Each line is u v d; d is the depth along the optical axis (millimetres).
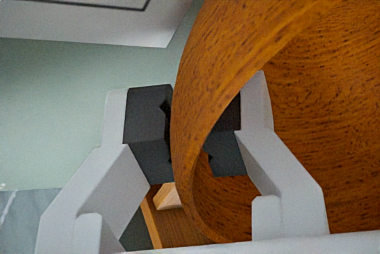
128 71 200
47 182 233
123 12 180
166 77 208
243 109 157
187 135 137
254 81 161
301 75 203
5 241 1377
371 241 124
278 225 138
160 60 201
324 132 211
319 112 209
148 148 161
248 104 157
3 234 1388
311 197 140
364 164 213
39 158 221
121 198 164
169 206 1001
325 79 207
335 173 211
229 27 127
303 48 200
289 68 200
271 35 118
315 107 208
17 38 176
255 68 121
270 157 148
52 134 213
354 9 197
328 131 211
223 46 127
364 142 213
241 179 192
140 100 165
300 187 141
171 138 149
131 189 166
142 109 164
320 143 210
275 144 149
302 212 138
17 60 182
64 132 214
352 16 199
